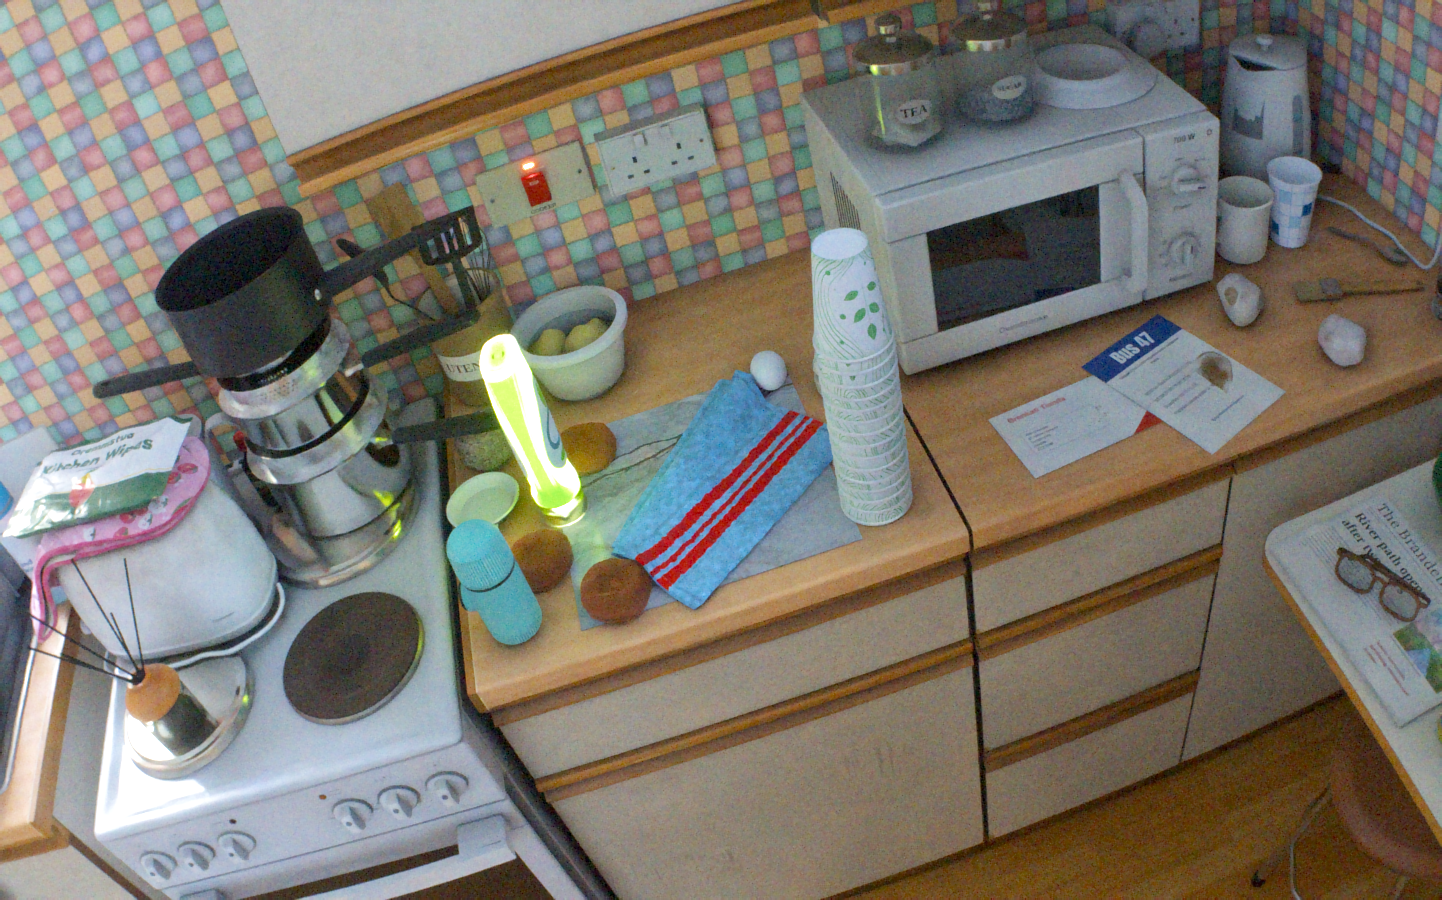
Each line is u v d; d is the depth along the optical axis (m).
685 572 1.225
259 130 1.292
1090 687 1.517
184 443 1.253
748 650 1.270
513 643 1.196
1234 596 1.469
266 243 1.287
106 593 1.198
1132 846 1.812
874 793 1.553
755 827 1.535
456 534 1.122
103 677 1.462
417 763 1.159
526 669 1.186
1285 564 1.249
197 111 1.248
